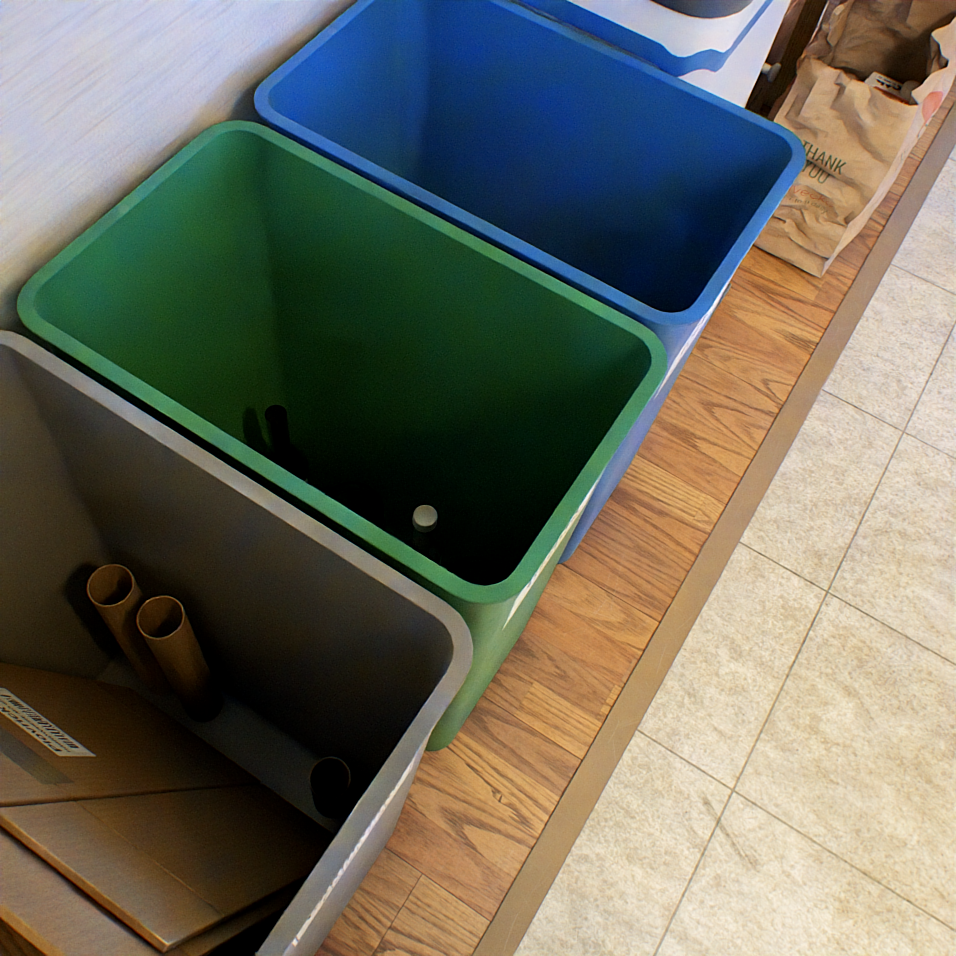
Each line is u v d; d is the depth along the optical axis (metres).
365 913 1.071
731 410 1.442
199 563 0.867
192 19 0.840
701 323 0.989
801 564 1.322
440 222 0.834
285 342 1.107
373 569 0.669
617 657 1.238
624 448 1.022
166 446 0.708
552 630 1.251
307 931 0.752
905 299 1.575
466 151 1.155
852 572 1.321
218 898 0.660
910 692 1.241
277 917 1.058
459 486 1.120
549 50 0.994
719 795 1.160
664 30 0.951
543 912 1.083
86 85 0.774
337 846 0.578
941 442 1.439
